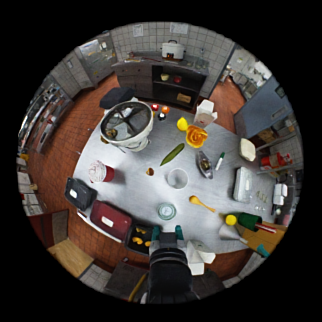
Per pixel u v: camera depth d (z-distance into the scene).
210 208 0.341
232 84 2.405
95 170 0.271
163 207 0.346
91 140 0.431
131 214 0.342
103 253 0.843
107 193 0.361
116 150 0.416
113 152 0.413
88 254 0.778
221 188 0.377
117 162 0.401
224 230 0.297
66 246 0.714
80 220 0.984
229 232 0.270
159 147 0.423
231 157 0.422
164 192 0.371
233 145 0.443
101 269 0.593
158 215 0.326
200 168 0.378
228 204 0.354
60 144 1.358
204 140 0.424
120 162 0.401
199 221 0.336
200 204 0.347
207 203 0.359
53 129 1.513
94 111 1.585
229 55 0.426
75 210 1.023
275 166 0.307
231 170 0.402
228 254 0.829
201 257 0.230
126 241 0.252
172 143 0.431
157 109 0.472
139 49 0.756
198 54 0.672
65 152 1.304
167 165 0.402
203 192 0.372
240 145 0.420
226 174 0.395
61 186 1.111
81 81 1.467
